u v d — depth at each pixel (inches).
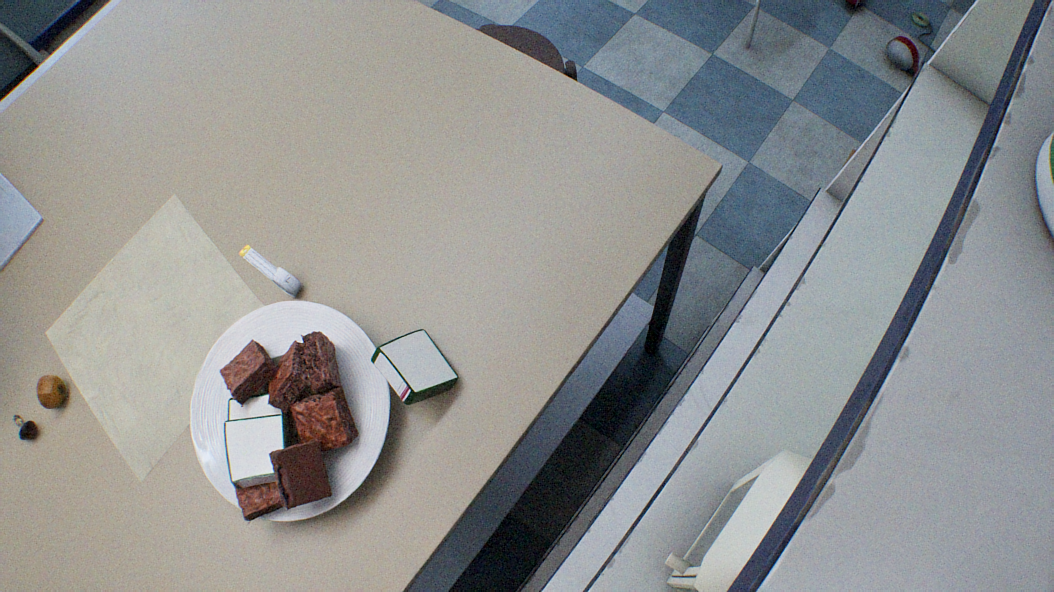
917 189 26.40
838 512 9.18
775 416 23.56
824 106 86.06
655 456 36.91
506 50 45.97
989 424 9.51
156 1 49.80
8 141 45.48
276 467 32.37
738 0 92.22
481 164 42.99
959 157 26.94
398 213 42.00
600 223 41.55
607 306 39.89
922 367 9.83
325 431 34.97
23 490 36.30
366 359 37.33
